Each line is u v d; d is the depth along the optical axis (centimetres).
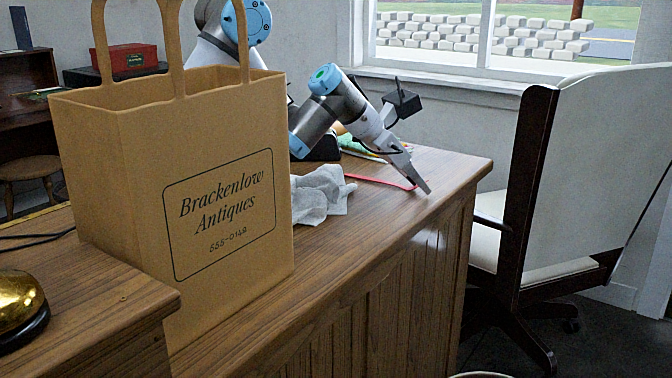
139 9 349.9
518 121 132.3
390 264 94.0
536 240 143.6
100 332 41.1
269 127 64.7
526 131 129.3
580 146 128.9
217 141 58.0
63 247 84.0
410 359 116.5
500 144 227.5
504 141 225.9
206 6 79.4
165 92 66.7
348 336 88.1
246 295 68.3
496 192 206.1
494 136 228.0
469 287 201.9
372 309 92.0
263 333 63.4
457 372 182.7
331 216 94.3
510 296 155.2
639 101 127.4
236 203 62.8
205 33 74.0
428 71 246.2
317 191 95.2
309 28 269.6
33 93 270.2
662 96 129.6
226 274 64.1
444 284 124.4
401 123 254.6
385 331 99.1
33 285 41.0
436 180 110.4
